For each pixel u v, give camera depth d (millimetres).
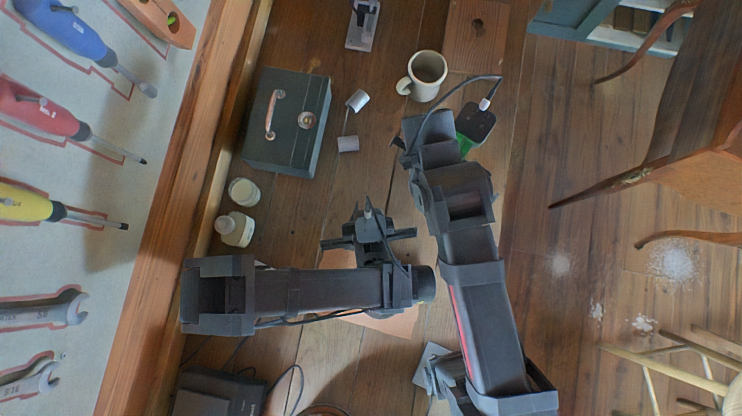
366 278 558
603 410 1680
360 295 547
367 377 850
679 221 1817
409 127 494
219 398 772
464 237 428
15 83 327
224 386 786
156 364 786
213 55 788
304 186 919
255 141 847
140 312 699
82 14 408
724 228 1812
